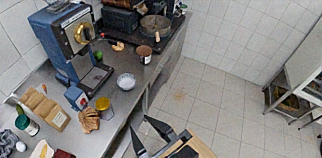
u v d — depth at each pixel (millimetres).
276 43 1488
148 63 936
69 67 641
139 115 1330
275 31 1400
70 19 463
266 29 1438
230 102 1788
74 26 490
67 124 629
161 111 1623
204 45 1966
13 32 502
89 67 788
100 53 857
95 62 853
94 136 616
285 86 1821
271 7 1247
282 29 1343
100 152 576
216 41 1845
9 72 546
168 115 1601
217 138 1478
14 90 587
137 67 905
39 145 533
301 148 1422
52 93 721
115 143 1145
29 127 517
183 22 1327
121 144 1146
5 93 549
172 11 1155
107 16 1006
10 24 473
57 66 684
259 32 1503
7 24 458
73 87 646
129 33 1054
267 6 1262
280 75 1747
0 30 436
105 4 1001
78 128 627
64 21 443
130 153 1306
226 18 1569
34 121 572
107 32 1066
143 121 1528
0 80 506
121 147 1131
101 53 866
